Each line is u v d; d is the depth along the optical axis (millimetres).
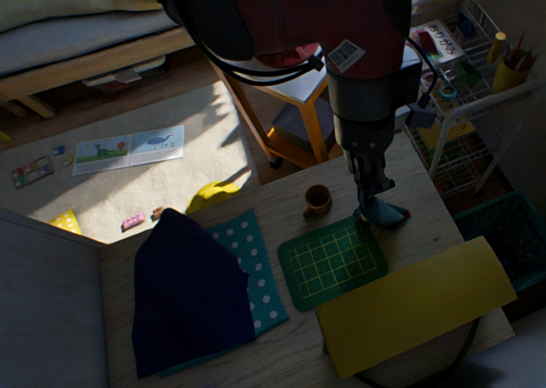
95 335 585
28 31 1608
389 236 649
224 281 606
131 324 602
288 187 697
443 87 944
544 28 1016
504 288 424
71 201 1620
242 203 686
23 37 1603
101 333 598
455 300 418
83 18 1629
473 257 438
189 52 1981
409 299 419
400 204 673
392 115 398
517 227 1322
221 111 1798
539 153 1253
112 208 1598
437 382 529
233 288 607
